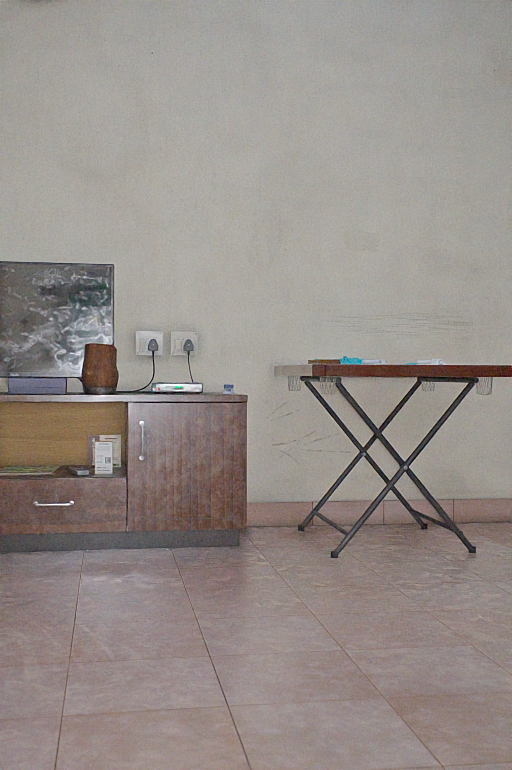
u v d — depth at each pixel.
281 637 2.169
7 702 1.743
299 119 3.747
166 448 3.208
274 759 1.489
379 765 1.470
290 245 3.746
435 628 2.256
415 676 1.899
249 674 1.904
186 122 3.674
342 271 3.782
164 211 3.663
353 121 3.783
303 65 3.748
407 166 3.822
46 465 3.504
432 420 3.851
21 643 2.119
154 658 2.008
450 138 3.851
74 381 3.613
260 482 3.736
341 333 3.784
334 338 3.780
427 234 3.839
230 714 1.682
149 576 2.811
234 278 3.711
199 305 3.689
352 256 3.789
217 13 3.690
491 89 3.877
